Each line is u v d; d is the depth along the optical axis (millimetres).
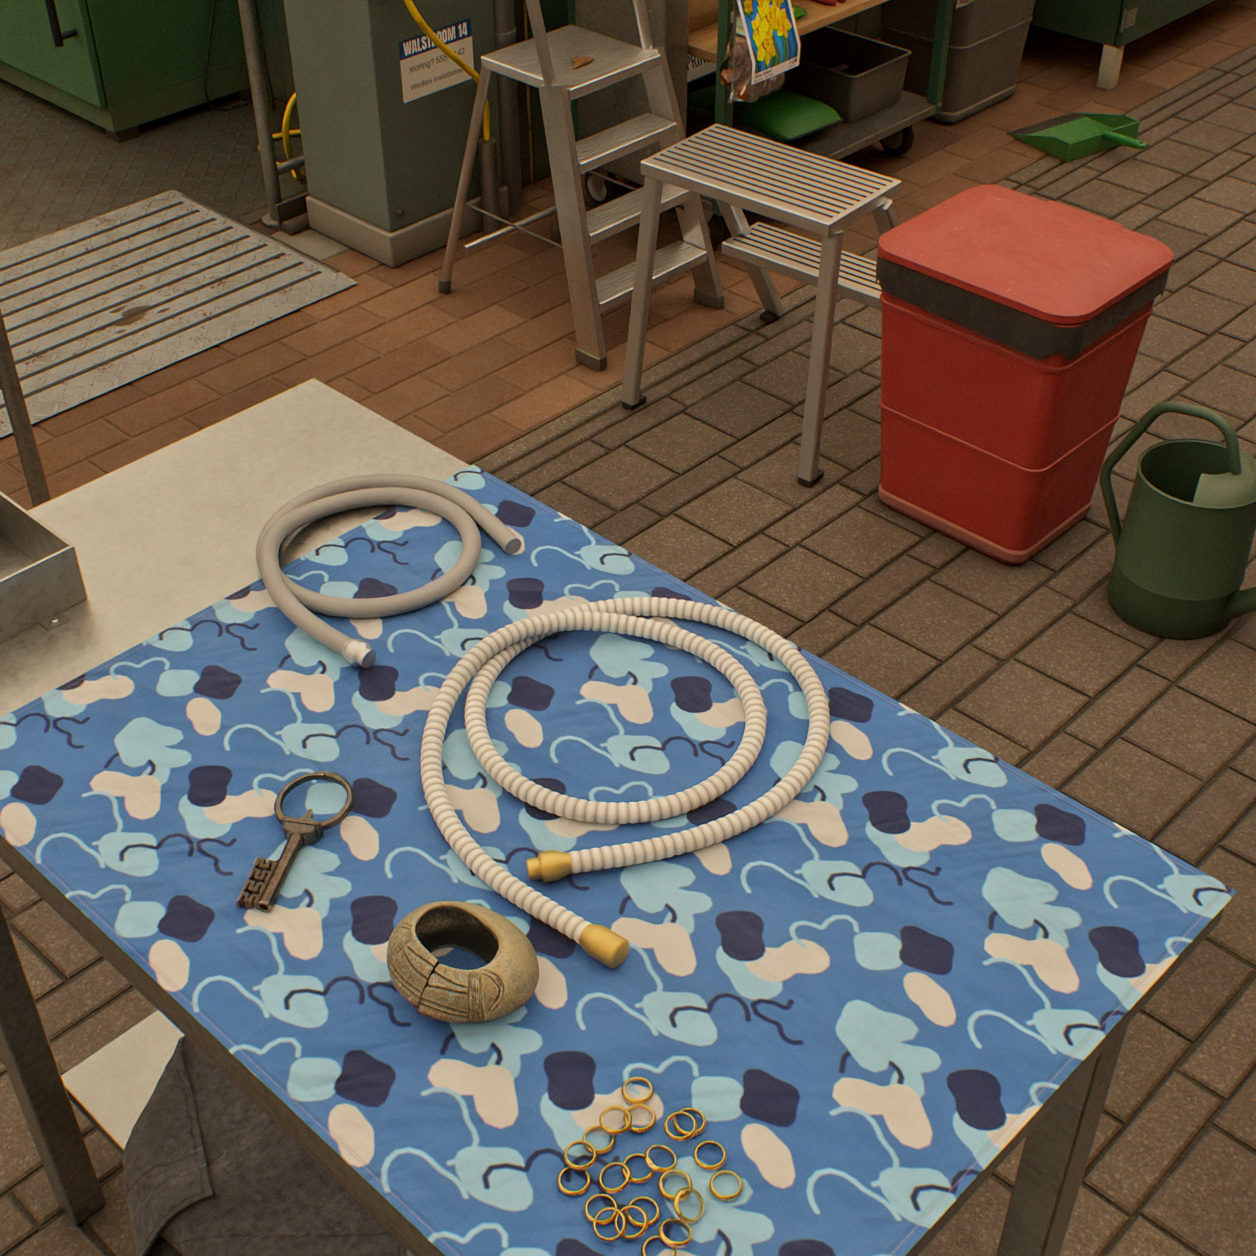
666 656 1345
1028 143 4242
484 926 1074
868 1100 1017
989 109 4423
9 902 2289
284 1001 1078
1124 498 3024
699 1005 1074
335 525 1489
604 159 3250
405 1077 1032
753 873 1162
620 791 1225
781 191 2866
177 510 1509
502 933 1068
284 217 3883
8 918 2273
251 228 3864
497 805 1215
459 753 1258
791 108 3858
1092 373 2667
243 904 1140
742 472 3101
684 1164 984
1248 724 2554
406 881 1158
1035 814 1205
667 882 1156
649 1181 975
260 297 3608
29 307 3582
